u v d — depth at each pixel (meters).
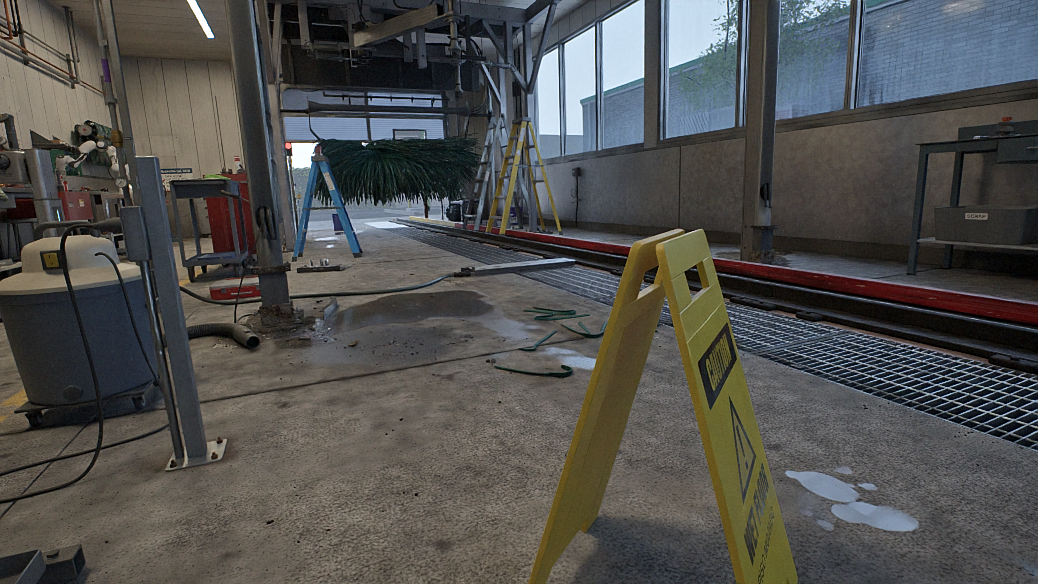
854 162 4.350
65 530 1.019
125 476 1.225
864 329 2.231
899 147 4.002
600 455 0.828
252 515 1.058
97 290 1.488
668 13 6.475
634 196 7.308
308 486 1.162
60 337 1.452
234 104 10.429
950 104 3.643
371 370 1.938
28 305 1.412
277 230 2.645
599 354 0.641
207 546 0.964
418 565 0.900
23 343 1.442
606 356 0.641
